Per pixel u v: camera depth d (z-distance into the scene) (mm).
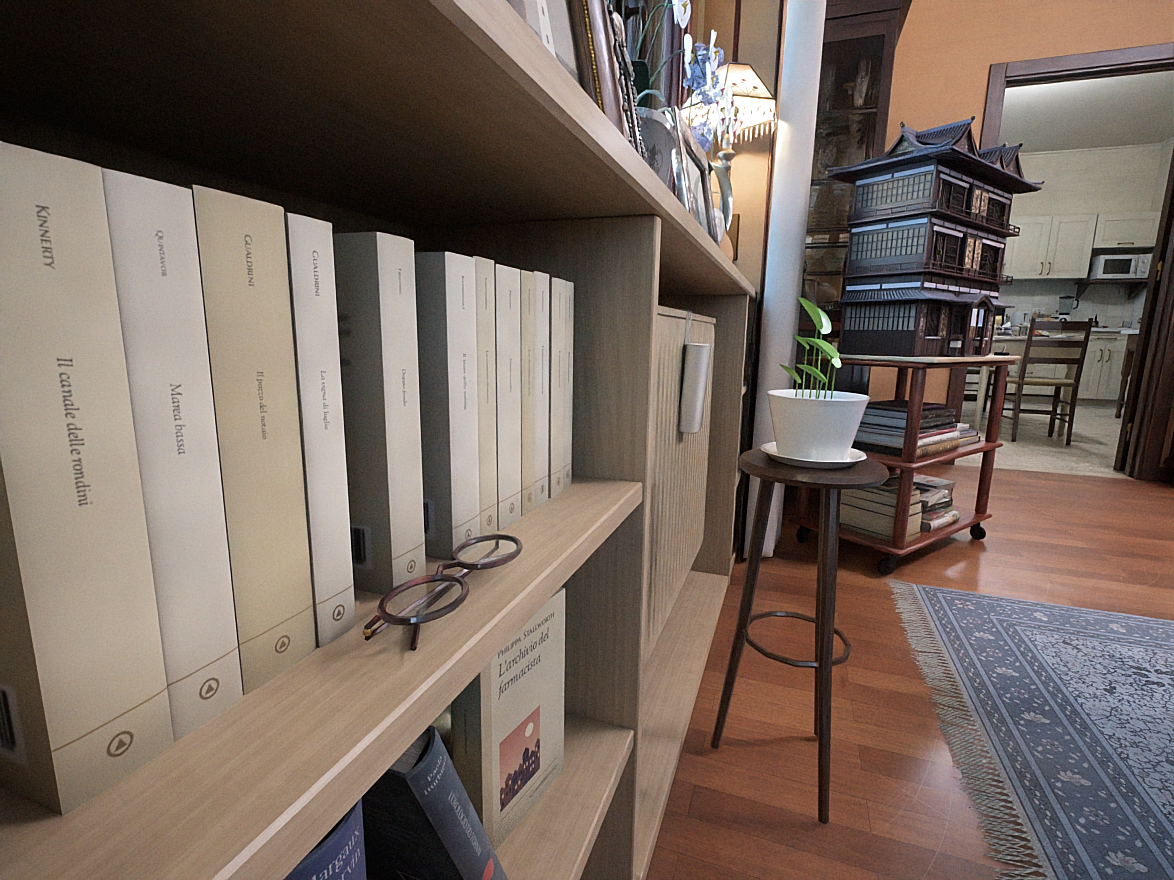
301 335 245
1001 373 2024
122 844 166
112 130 335
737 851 824
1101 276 6475
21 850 164
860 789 942
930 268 1627
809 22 1607
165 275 192
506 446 433
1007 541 2120
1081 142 6410
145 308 187
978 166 1622
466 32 220
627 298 560
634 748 641
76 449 171
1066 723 1106
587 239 564
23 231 155
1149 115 5619
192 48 235
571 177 419
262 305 227
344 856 253
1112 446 4102
